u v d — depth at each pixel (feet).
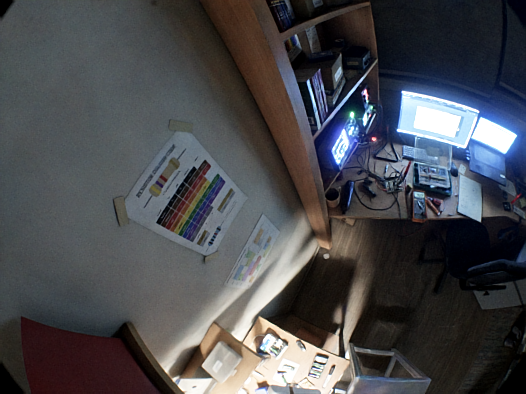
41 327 0.287
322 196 2.709
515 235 1.169
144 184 0.954
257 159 1.813
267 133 1.844
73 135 0.551
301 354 2.152
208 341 1.672
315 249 5.160
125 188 0.861
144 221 0.996
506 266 0.725
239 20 0.867
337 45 2.270
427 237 3.979
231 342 1.594
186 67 0.950
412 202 2.660
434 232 3.922
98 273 0.756
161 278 1.167
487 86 1.410
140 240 0.993
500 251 1.934
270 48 1.002
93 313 0.697
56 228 0.534
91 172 0.678
